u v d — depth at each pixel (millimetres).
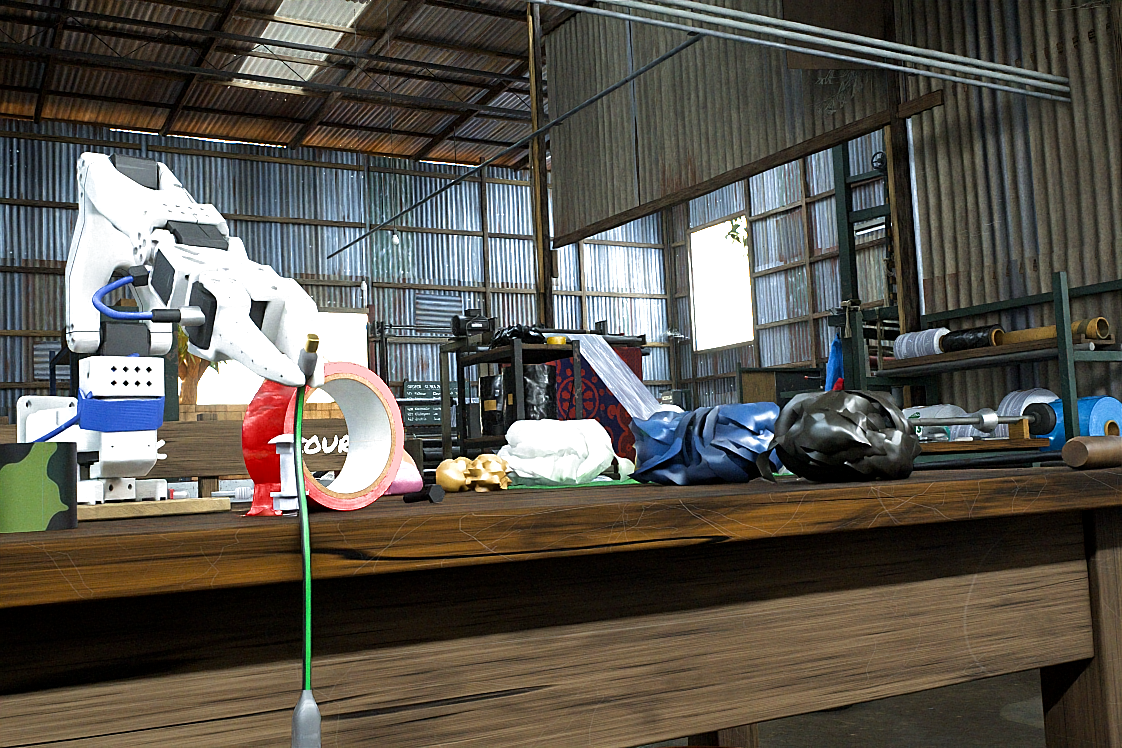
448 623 668
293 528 579
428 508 713
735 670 768
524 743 685
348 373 746
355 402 782
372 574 599
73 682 565
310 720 559
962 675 874
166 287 645
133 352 796
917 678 850
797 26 4191
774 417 1039
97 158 765
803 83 6416
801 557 806
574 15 8482
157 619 588
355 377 750
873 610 835
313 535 584
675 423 1079
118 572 536
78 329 774
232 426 2835
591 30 8297
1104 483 907
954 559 882
